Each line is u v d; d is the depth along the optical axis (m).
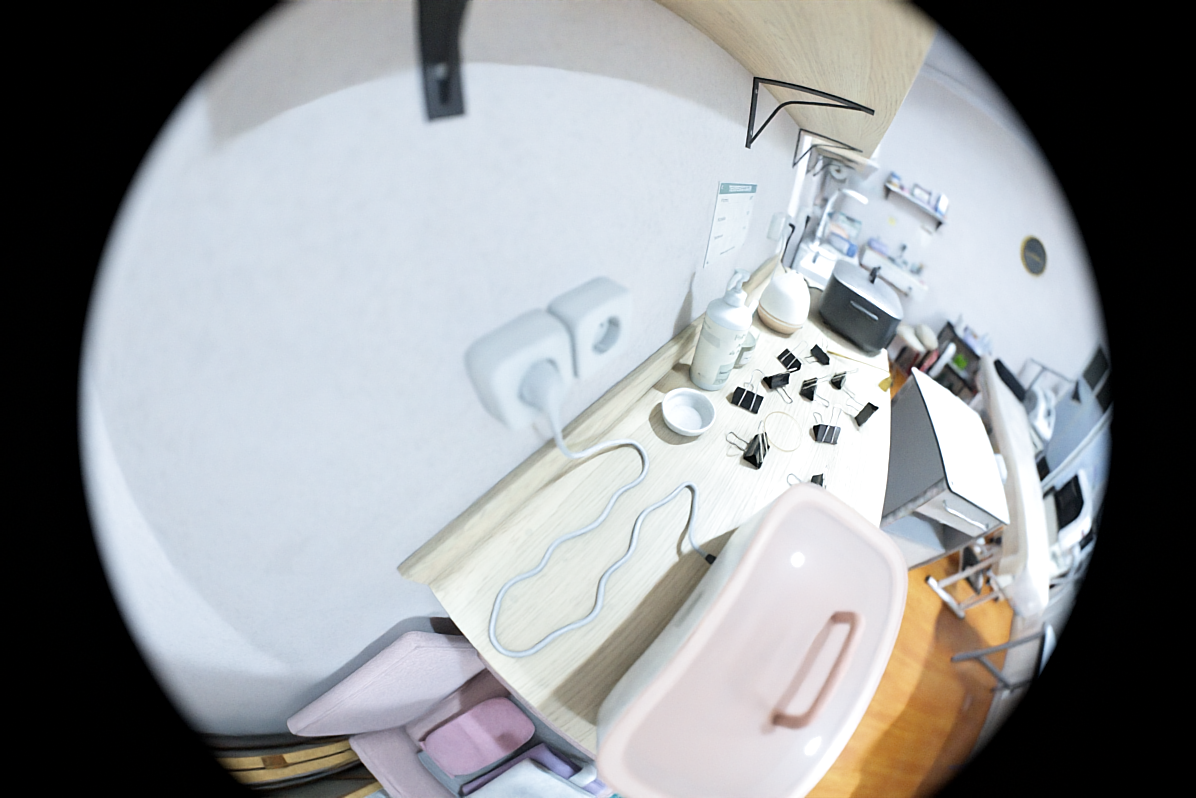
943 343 1.357
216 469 0.068
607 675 0.231
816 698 0.090
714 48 0.132
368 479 0.177
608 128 0.156
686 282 0.410
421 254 0.132
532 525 0.347
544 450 0.348
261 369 0.084
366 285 0.116
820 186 1.096
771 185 0.467
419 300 0.147
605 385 0.396
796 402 0.472
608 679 0.228
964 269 0.865
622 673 0.232
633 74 0.127
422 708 0.354
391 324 0.141
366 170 0.079
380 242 0.109
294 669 0.139
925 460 0.408
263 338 0.079
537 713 0.317
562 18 0.065
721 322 0.382
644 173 0.214
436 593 0.282
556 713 0.199
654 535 0.338
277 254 0.067
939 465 0.351
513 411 0.219
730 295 0.365
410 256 0.127
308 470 0.131
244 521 0.090
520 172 0.141
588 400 0.383
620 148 0.177
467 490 0.285
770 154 0.377
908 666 0.463
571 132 0.142
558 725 0.189
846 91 0.112
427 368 0.178
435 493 0.248
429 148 0.094
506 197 0.147
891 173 0.945
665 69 0.135
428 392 0.189
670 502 0.365
